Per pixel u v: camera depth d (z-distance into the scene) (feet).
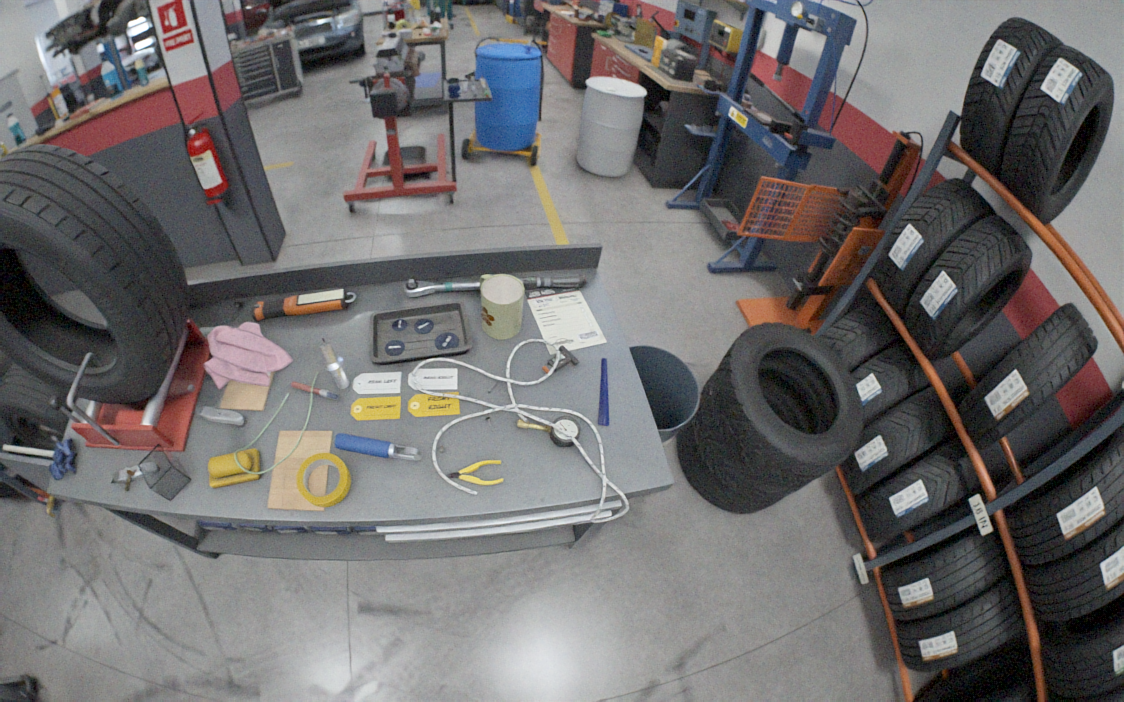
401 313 3.404
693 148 9.492
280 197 9.951
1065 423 1.918
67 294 7.653
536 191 10.024
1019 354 1.984
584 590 4.518
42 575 3.421
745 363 4.341
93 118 4.911
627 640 4.071
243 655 3.623
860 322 4.623
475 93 7.781
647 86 9.847
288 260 8.281
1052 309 2.199
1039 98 1.211
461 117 13.126
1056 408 2.096
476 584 4.565
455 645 4.053
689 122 8.910
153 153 5.926
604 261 8.389
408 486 2.549
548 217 9.311
